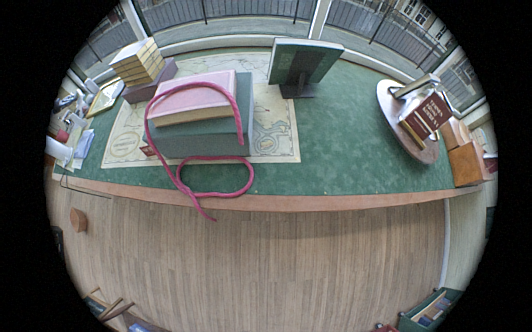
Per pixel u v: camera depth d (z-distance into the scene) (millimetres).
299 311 821
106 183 394
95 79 508
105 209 884
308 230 1001
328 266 933
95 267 681
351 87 591
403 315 668
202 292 818
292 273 910
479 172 316
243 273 890
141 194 402
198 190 422
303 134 495
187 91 303
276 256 939
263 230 984
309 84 567
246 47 630
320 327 773
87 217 817
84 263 647
